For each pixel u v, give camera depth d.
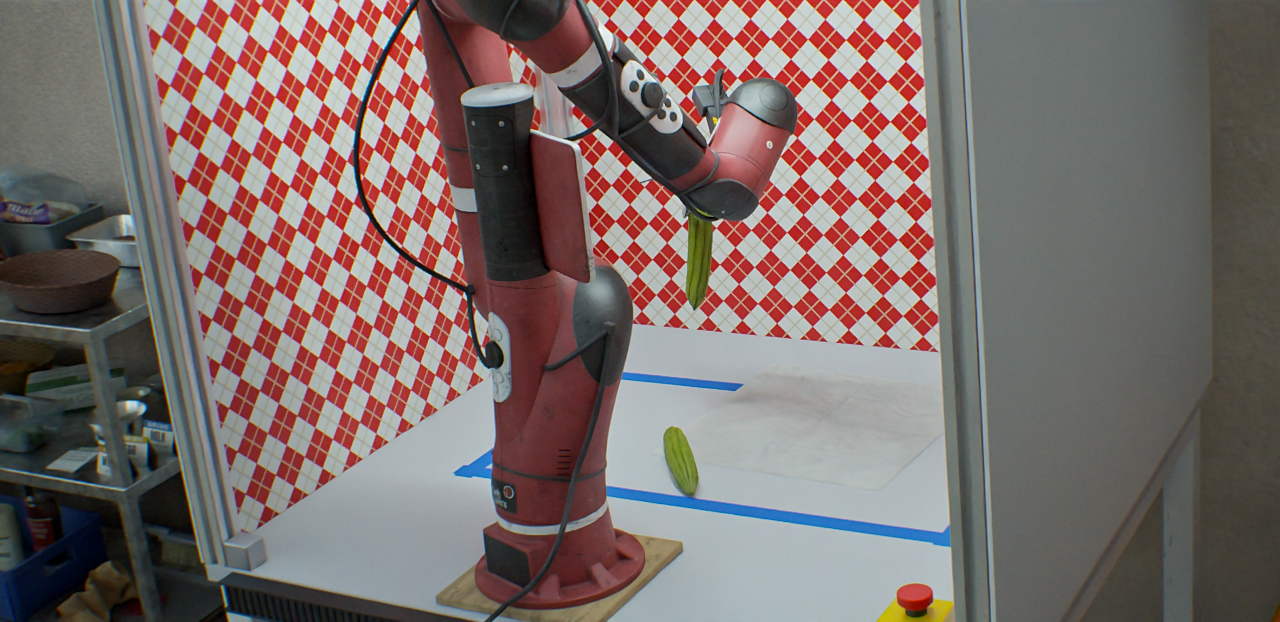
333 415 2.591
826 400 2.714
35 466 3.568
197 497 2.332
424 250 2.759
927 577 2.169
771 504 2.398
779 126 2.307
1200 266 2.543
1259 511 2.993
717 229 2.974
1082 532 2.096
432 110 2.753
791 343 2.956
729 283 2.997
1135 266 2.225
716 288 3.011
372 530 2.425
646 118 2.152
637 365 2.923
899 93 2.750
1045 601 1.984
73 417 3.810
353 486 2.567
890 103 2.762
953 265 1.742
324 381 2.568
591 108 2.139
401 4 2.668
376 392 2.676
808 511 2.368
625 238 3.062
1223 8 2.758
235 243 2.388
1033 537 1.927
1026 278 1.846
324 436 2.575
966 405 1.784
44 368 3.965
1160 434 2.399
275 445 2.483
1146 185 2.248
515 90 2.044
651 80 2.160
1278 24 2.728
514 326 2.104
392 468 2.616
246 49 2.381
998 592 1.835
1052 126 1.891
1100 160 2.059
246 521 2.438
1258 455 2.963
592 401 2.127
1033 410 1.896
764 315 2.985
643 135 2.166
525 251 2.083
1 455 3.637
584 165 3.053
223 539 2.342
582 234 2.018
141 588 3.501
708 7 2.852
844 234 2.870
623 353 2.150
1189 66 2.414
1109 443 2.173
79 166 3.946
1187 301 2.486
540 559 2.158
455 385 2.852
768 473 2.489
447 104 2.226
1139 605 3.147
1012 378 1.827
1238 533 3.022
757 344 2.965
